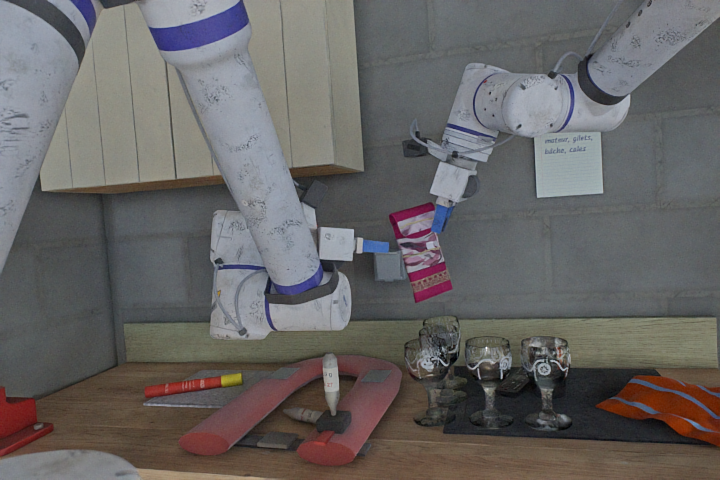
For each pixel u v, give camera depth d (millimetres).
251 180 689
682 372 1173
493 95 862
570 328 1256
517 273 1301
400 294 1382
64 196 1455
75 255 1483
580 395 1066
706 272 1195
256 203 714
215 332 882
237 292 876
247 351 1482
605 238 1244
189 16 544
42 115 479
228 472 847
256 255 913
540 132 842
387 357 1378
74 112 1290
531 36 1253
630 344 1225
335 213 1411
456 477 784
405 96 1340
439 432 945
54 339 1399
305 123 1140
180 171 1227
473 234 1322
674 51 731
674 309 1217
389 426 985
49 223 1402
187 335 1529
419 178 1347
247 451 919
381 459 856
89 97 1276
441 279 1064
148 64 1228
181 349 1537
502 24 1268
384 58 1347
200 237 1521
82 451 334
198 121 752
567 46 1235
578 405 1015
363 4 1351
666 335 1204
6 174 439
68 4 515
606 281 1250
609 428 906
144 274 1579
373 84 1359
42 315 1366
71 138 1298
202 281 1530
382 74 1351
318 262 836
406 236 1023
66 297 1445
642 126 1207
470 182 994
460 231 1330
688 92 1178
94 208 1561
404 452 876
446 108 1316
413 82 1333
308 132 1139
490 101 868
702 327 1184
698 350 1189
